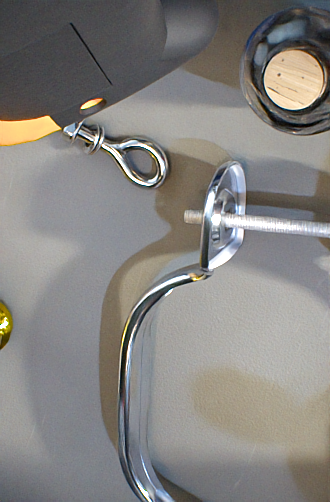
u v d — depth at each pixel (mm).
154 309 308
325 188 293
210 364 329
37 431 364
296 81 185
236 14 282
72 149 316
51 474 370
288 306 311
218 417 336
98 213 321
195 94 295
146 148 299
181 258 317
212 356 327
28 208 329
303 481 334
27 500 380
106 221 321
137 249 321
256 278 311
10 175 327
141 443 331
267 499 342
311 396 321
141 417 327
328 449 326
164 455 349
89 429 356
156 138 305
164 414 342
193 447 344
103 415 351
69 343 344
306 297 308
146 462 335
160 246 318
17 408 363
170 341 330
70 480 368
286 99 187
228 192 281
